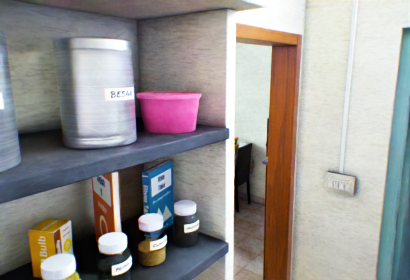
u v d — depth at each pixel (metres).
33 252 0.761
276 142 2.061
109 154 0.584
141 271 0.789
